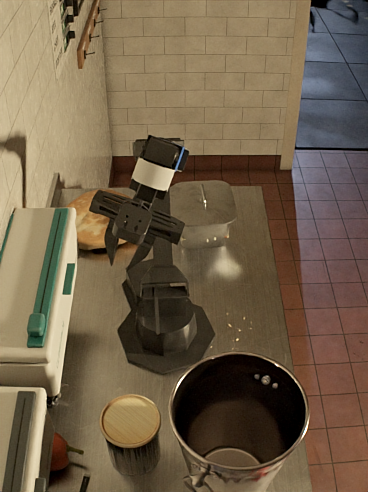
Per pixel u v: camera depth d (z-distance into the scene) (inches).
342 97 157.20
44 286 42.28
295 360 94.12
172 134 125.29
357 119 148.79
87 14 89.81
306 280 107.16
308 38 186.83
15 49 48.98
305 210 121.70
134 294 54.39
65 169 73.81
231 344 52.22
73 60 78.42
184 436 39.54
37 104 58.07
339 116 149.62
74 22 78.24
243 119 123.17
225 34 110.24
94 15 93.60
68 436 45.25
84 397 48.01
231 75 116.24
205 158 129.50
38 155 58.93
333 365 93.26
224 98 119.74
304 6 106.41
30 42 54.20
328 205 122.97
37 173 58.56
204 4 106.00
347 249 113.18
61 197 67.34
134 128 124.03
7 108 47.29
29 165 55.22
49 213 48.74
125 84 117.02
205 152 128.55
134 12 106.72
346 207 122.56
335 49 181.06
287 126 124.59
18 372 39.44
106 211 37.10
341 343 96.52
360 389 89.72
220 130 124.88
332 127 145.50
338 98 156.70
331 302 103.22
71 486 42.03
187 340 50.67
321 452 81.79
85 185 90.33
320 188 127.22
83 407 47.29
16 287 42.60
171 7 106.27
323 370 92.58
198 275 58.41
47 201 63.04
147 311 49.74
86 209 63.07
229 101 120.23
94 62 99.18
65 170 73.81
